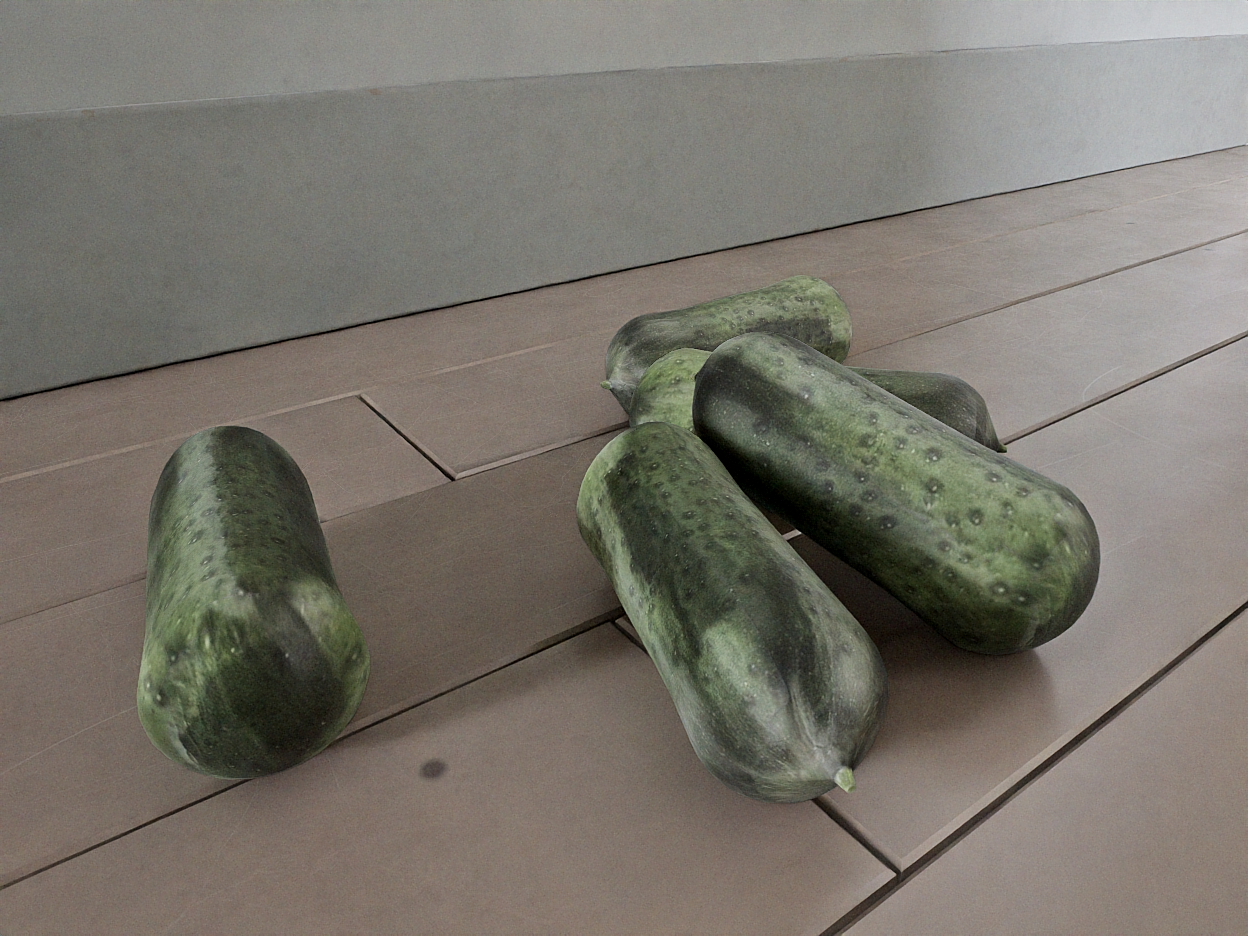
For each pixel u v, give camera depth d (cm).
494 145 57.0
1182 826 21.0
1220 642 27.1
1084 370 47.2
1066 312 56.1
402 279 56.8
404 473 38.2
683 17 63.1
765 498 28.7
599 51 60.4
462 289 59.5
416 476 37.9
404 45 52.9
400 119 53.0
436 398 45.5
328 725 21.5
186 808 22.5
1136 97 98.6
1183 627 27.8
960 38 80.5
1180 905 19.2
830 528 27.0
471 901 19.7
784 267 66.9
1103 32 92.9
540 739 24.0
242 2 47.2
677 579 22.7
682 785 22.5
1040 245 71.5
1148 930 18.7
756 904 19.5
